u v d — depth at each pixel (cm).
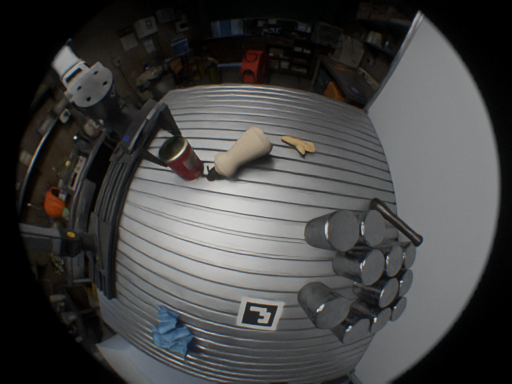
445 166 11.3
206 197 31.9
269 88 50.2
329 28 109.2
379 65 64.1
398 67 18.1
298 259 27.9
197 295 22.9
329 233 19.0
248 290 24.1
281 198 32.1
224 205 31.3
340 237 18.7
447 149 9.9
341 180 34.3
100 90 5.4
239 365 13.0
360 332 10.2
